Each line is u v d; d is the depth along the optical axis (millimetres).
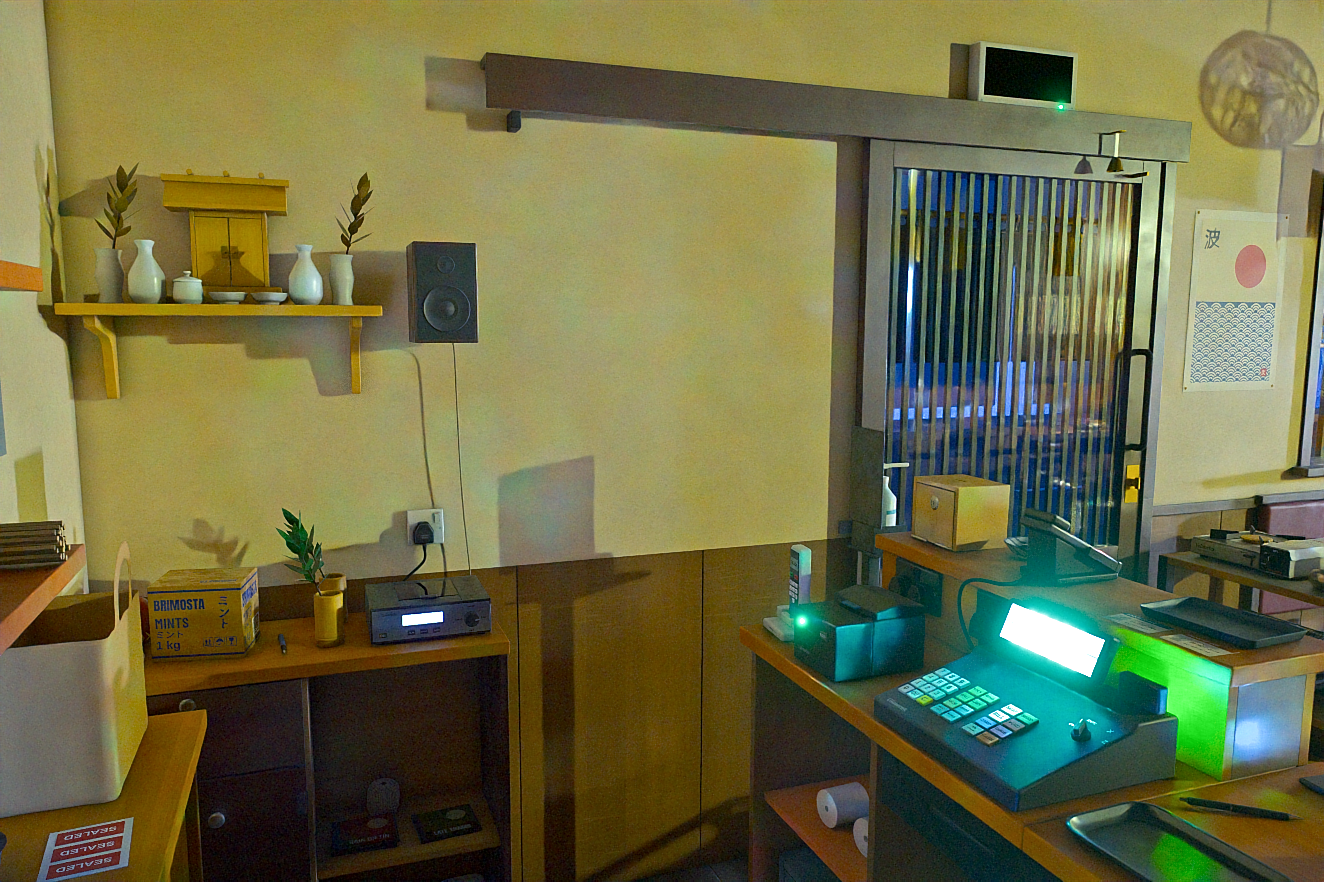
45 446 1805
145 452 2094
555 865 2553
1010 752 1281
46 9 1933
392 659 1995
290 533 2129
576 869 2575
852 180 2606
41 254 1835
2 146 1626
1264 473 3287
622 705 2562
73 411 2025
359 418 2239
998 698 1405
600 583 2498
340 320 2199
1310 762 2986
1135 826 1177
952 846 1336
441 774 2395
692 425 2532
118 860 1099
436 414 2299
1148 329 2962
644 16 2354
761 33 2464
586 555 2475
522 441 2380
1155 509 3118
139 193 2029
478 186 2268
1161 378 2992
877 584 2274
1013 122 2669
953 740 1339
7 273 887
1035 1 2736
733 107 2380
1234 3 2987
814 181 2567
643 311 2447
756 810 2001
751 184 2506
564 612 2473
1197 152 3010
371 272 2209
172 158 2042
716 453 2566
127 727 1316
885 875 1572
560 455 2418
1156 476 3118
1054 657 1420
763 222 2531
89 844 1133
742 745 2706
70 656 1200
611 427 2455
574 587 2474
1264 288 3178
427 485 2313
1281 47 3076
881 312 2628
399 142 2195
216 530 2163
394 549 2305
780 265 2563
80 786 1221
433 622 2070
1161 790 1273
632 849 2626
